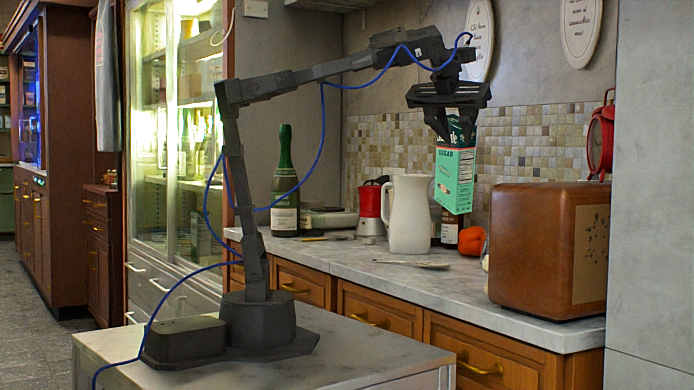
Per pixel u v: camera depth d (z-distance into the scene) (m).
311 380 1.002
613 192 0.984
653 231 0.930
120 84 3.760
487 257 1.176
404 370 1.071
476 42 1.783
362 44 2.298
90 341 1.183
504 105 1.724
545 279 1.043
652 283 0.933
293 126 2.332
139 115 3.502
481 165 1.803
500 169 1.742
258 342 1.119
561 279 1.024
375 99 2.238
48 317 4.580
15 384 3.313
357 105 2.336
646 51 0.932
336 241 1.927
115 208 3.795
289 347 1.133
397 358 1.111
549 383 1.037
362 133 2.312
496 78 1.747
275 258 1.894
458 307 1.196
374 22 2.231
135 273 3.394
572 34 1.511
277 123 2.302
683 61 0.886
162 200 3.591
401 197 1.714
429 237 1.730
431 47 1.127
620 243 0.976
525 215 1.072
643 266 0.945
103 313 3.972
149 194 3.555
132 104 3.462
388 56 1.139
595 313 1.075
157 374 1.019
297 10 2.308
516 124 1.690
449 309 1.218
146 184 3.544
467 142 1.254
